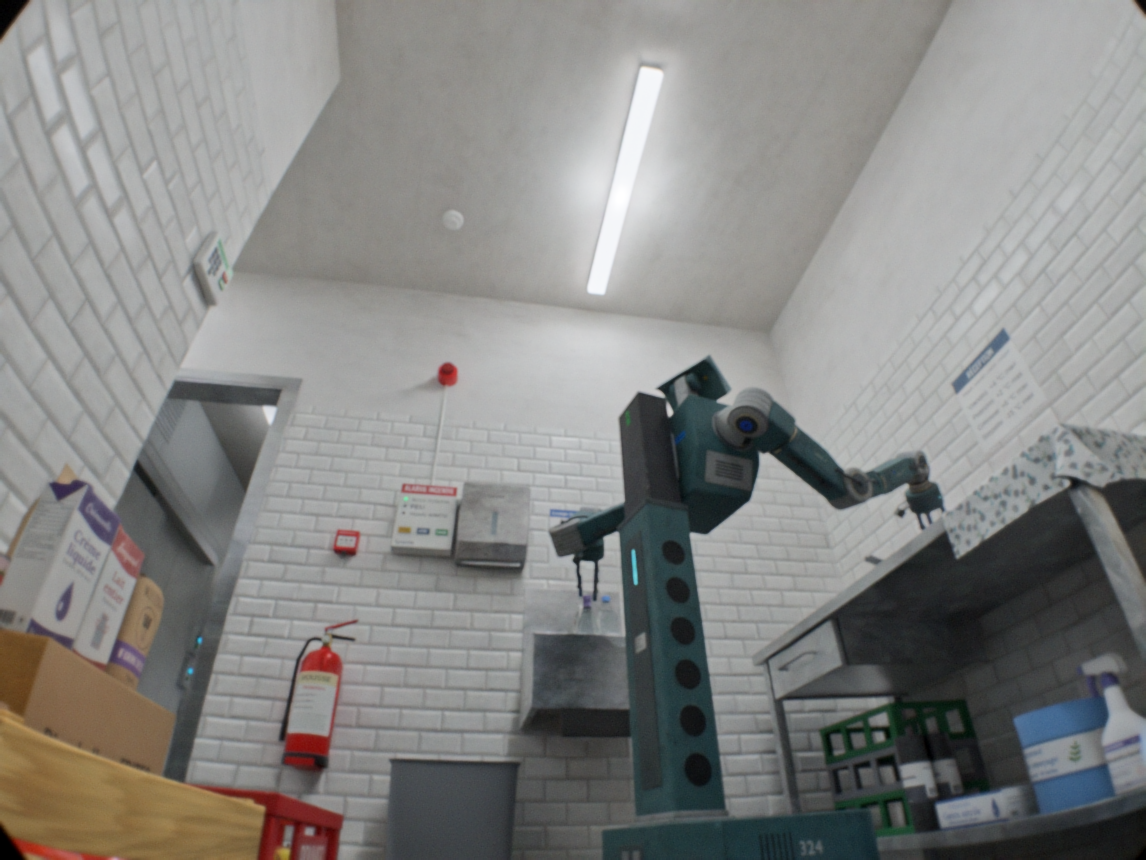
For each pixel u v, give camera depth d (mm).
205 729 1910
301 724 1845
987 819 1164
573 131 2650
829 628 1804
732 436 1479
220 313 3014
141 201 1153
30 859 171
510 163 2769
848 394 2813
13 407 852
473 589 2397
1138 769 846
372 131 2614
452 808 1709
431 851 1634
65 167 899
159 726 774
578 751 2106
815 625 1864
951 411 2137
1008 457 1856
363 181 2815
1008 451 1858
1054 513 1300
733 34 2312
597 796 2025
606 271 3201
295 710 1880
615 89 2499
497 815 1721
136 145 1100
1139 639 874
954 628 1854
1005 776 1686
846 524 2734
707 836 889
